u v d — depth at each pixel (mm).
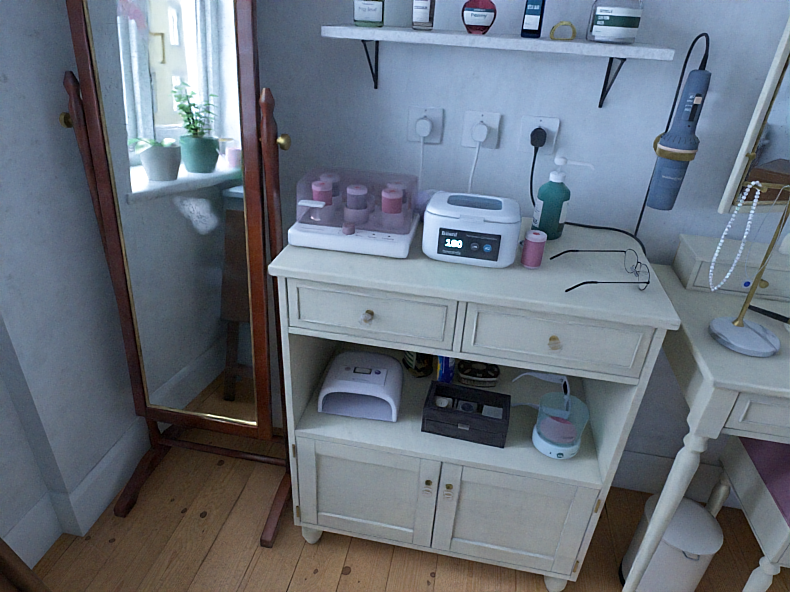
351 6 1136
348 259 1009
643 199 1217
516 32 1103
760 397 891
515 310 938
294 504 1306
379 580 1323
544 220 1124
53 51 1110
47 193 1144
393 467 1182
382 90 1208
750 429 925
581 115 1156
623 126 1151
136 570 1312
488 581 1336
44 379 1206
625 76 1105
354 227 1014
